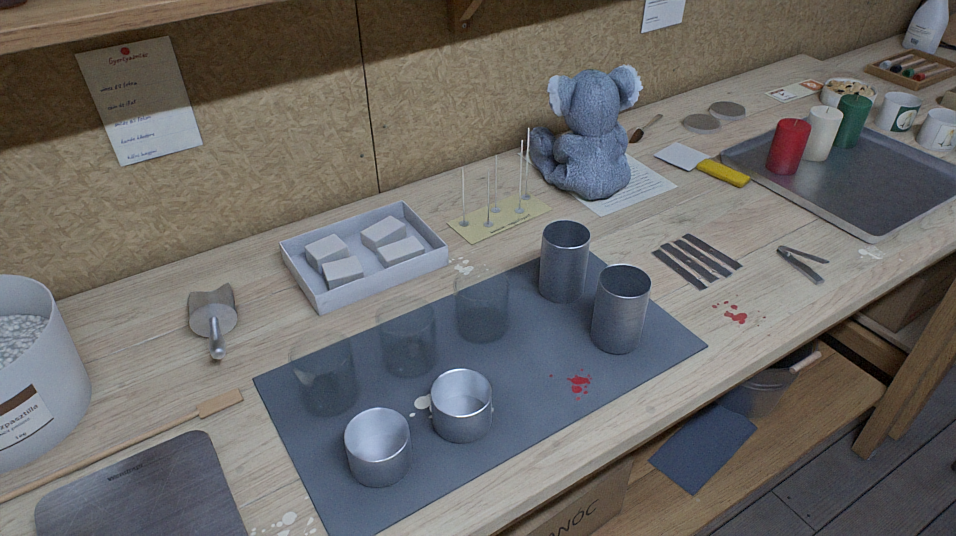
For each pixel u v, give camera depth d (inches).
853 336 70.34
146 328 33.55
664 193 42.79
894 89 54.64
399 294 35.40
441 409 29.06
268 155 37.41
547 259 33.10
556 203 41.99
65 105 30.46
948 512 63.65
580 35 45.12
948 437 70.32
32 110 29.84
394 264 36.23
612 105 39.49
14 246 32.64
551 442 28.07
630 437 28.32
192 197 36.32
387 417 27.27
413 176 43.97
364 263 37.20
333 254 36.31
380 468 25.34
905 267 36.85
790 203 41.82
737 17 53.09
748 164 45.21
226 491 25.57
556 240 34.65
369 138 40.46
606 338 31.23
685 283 35.94
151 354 32.15
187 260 37.79
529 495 26.15
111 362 31.76
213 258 37.92
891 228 38.35
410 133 41.92
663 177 44.23
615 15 45.85
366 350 32.04
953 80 59.68
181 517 24.74
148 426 28.84
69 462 27.45
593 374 30.76
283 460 27.47
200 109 33.92
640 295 29.37
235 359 31.86
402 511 25.47
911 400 66.72
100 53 29.95
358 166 41.15
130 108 31.93
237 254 38.19
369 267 36.93
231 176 36.89
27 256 33.25
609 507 52.17
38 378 26.17
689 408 30.23
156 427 28.45
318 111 37.60
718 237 39.11
